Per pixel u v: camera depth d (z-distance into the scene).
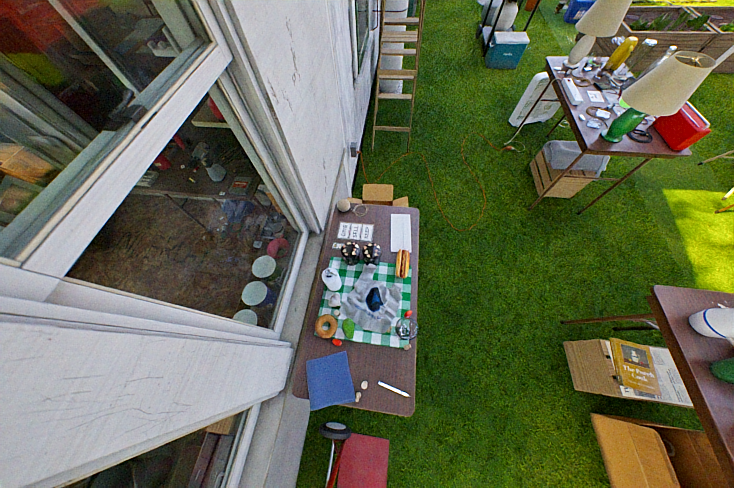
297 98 0.774
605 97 1.670
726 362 0.829
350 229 1.228
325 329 0.993
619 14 1.536
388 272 1.103
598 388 1.312
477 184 2.281
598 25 1.592
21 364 0.224
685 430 1.179
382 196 1.936
